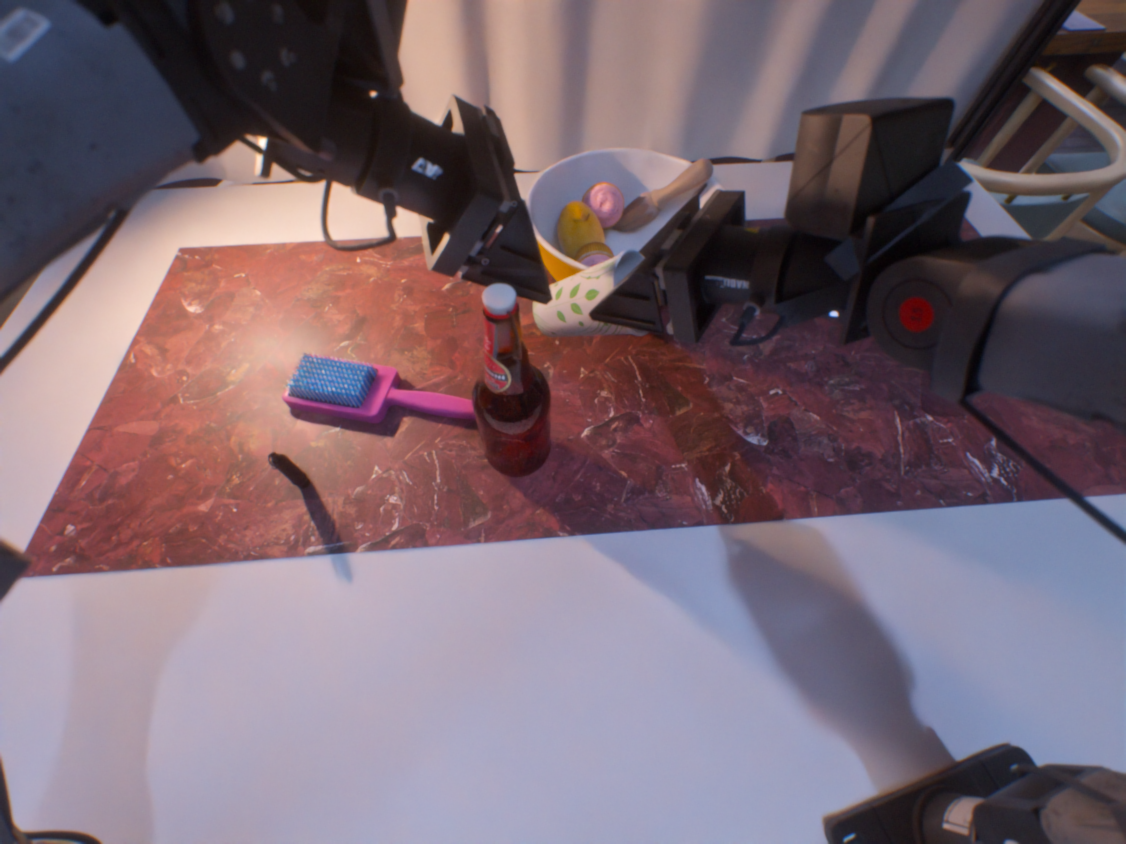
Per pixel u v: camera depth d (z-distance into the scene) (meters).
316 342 0.634
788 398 0.587
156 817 0.376
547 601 0.462
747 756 0.397
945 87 0.789
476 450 0.548
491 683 0.425
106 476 0.530
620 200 0.652
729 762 0.394
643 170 0.680
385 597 0.464
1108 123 1.174
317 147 0.229
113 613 0.456
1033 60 0.726
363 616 0.454
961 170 0.256
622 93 0.767
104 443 0.553
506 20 0.672
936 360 0.238
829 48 0.735
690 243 0.339
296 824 0.373
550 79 0.728
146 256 0.727
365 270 0.709
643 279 0.363
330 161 0.264
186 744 0.401
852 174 0.252
